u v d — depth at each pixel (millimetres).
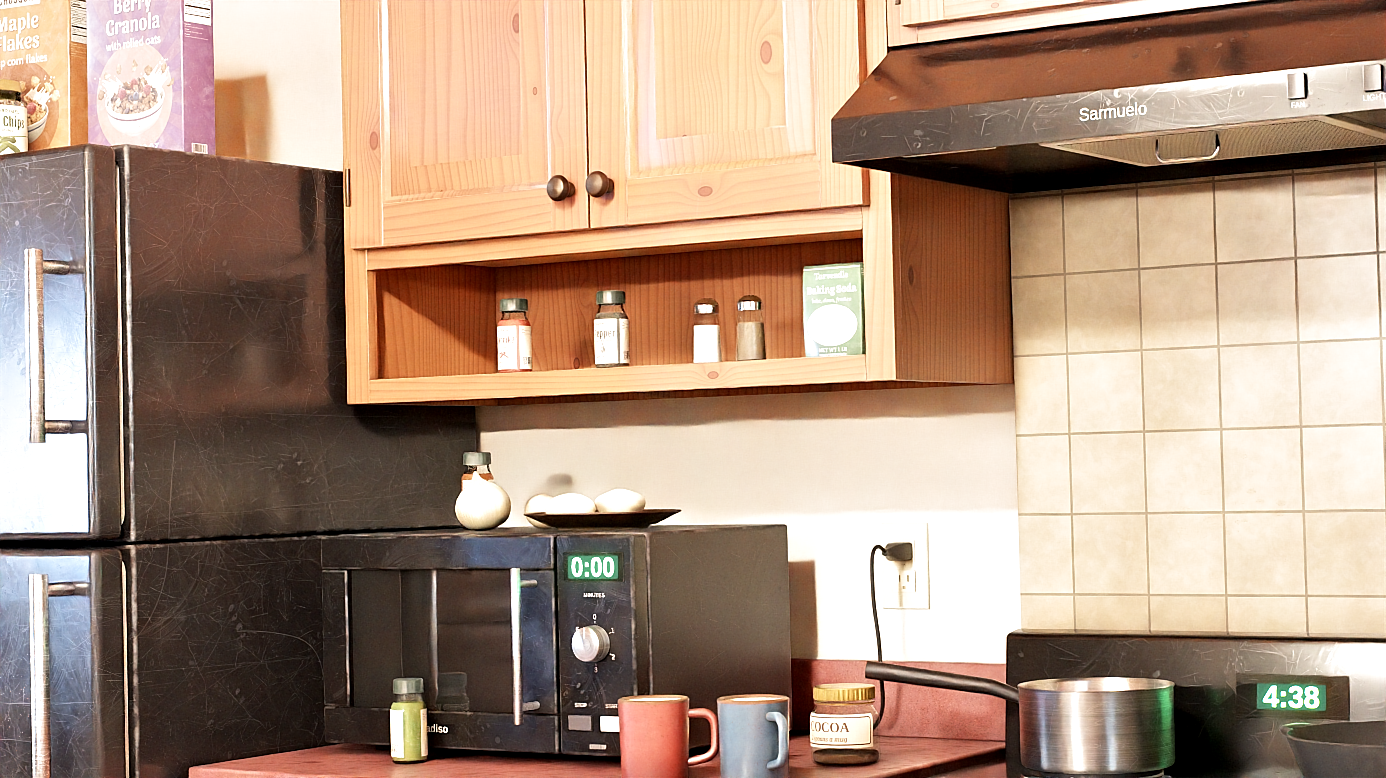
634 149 3228
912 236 3081
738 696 2956
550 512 3293
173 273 3254
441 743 3231
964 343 3184
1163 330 3180
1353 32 2642
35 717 3090
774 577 3343
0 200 3225
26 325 3109
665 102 3196
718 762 3127
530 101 3316
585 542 3113
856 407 3429
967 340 3191
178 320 3258
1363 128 2808
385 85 3450
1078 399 3242
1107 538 3217
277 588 3393
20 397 3200
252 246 3378
